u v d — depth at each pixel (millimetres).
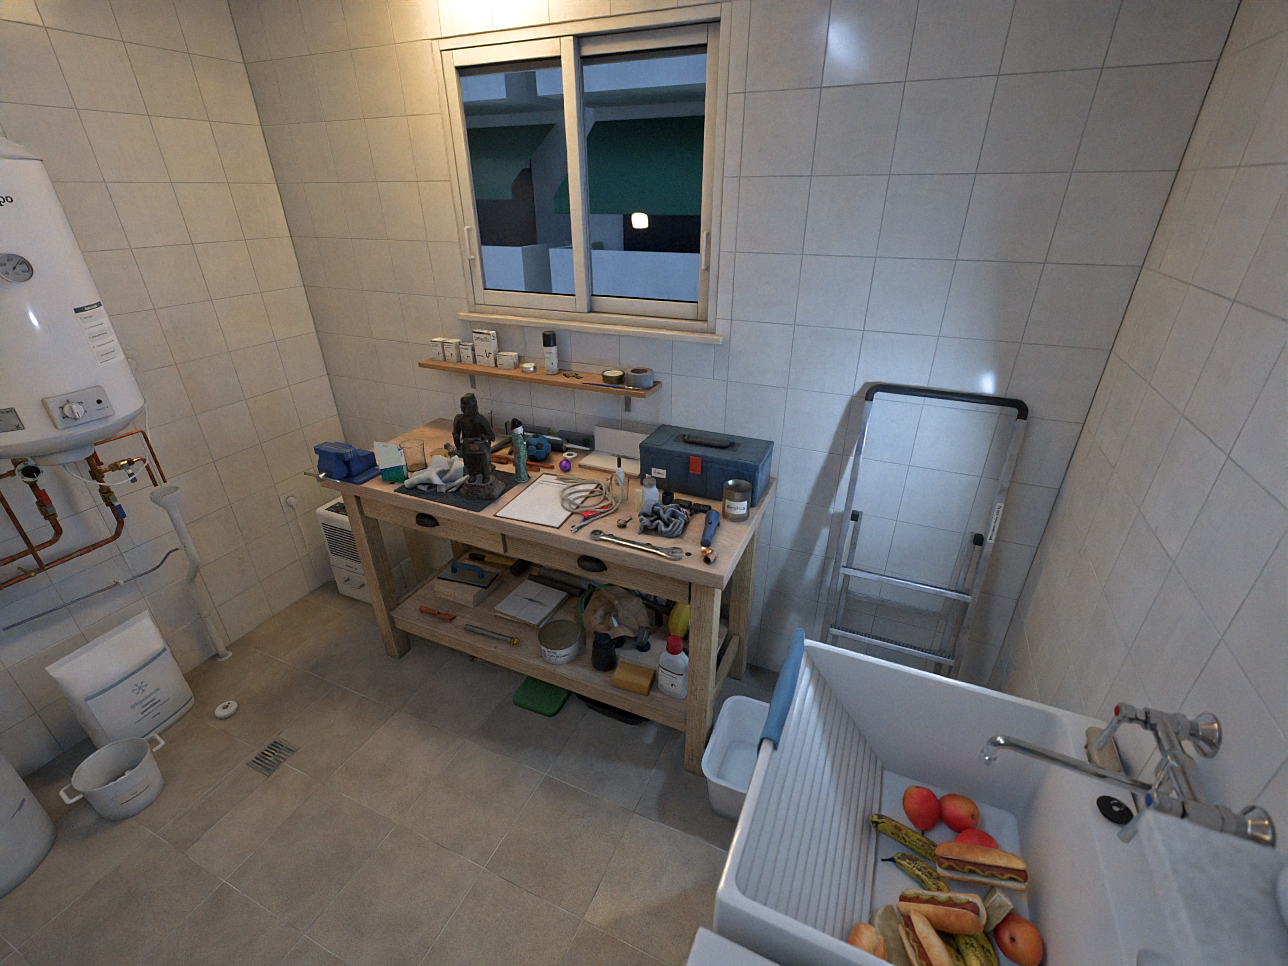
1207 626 848
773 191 1617
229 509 2413
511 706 2211
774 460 1965
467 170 1983
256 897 1618
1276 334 825
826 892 976
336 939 1526
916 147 1444
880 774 1279
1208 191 1114
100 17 1779
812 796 1063
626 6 1572
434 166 2019
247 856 1718
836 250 1615
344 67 1999
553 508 1793
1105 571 1233
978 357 1584
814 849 1001
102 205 1864
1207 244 1076
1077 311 1451
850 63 1427
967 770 1227
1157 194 1302
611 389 1947
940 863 1080
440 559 2965
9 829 1614
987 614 1887
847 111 1470
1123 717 823
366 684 2314
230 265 2244
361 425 2771
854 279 1628
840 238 1599
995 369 1580
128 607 2140
